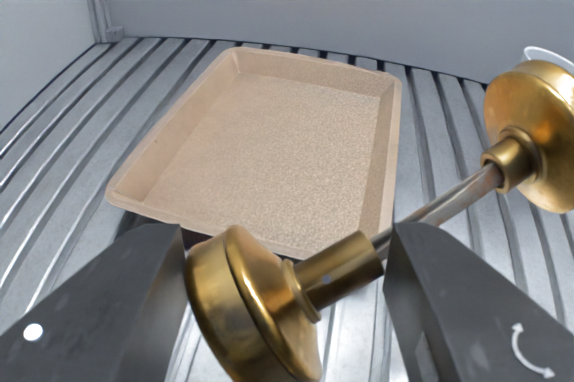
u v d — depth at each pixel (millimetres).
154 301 81
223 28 415
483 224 242
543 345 57
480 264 84
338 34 396
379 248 111
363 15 373
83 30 400
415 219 111
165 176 262
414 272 85
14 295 185
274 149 287
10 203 237
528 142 104
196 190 254
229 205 246
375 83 344
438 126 322
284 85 353
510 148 108
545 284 205
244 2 387
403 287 93
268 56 361
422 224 103
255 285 91
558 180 100
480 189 110
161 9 407
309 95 342
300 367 89
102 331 66
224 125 305
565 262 217
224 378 168
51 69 360
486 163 119
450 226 240
